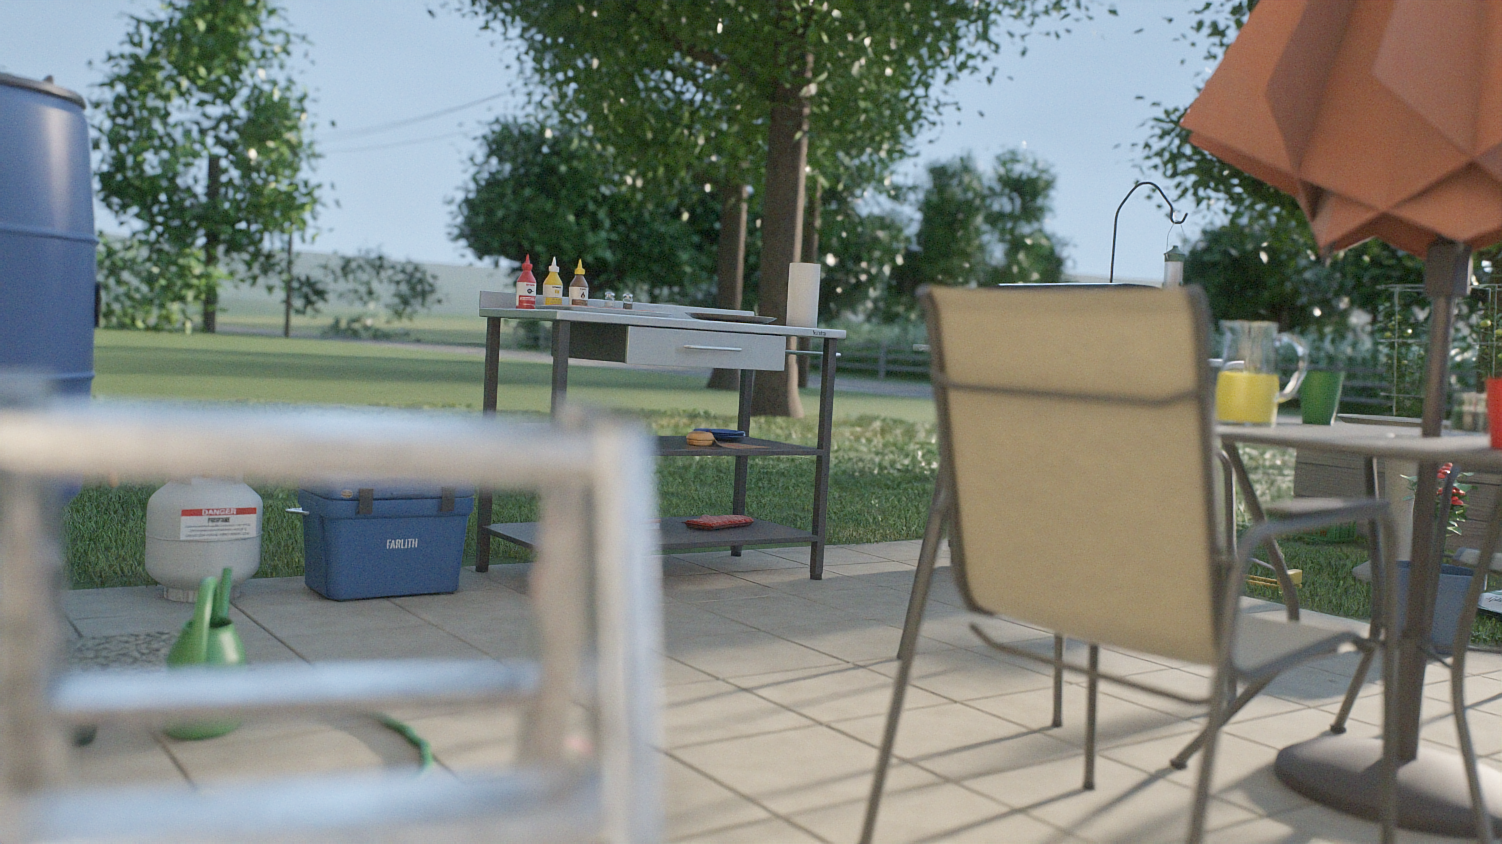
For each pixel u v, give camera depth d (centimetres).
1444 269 252.5
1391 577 201.2
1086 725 248.0
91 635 323.3
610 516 83.7
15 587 89.6
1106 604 190.6
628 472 85.0
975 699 310.1
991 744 273.8
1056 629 202.1
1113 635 191.9
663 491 682.6
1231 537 316.5
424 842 75.0
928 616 404.4
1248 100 258.6
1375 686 348.8
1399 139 240.7
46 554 92.9
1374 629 279.9
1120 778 257.2
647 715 80.6
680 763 249.6
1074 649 370.2
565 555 100.3
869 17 1618.3
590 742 85.1
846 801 234.3
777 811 227.1
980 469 204.3
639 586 82.9
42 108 265.3
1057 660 202.3
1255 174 281.2
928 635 376.9
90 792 219.0
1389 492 524.0
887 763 210.2
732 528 460.9
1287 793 254.8
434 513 387.3
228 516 363.4
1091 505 188.3
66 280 271.7
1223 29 1465.1
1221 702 170.1
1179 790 252.3
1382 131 242.9
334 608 367.5
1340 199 250.7
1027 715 298.0
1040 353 188.8
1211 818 237.7
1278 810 244.7
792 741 267.8
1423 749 270.8
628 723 80.1
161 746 245.6
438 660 316.2
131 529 475.1
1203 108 263.5
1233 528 316.6
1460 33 226.5
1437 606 393.4
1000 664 346.2
